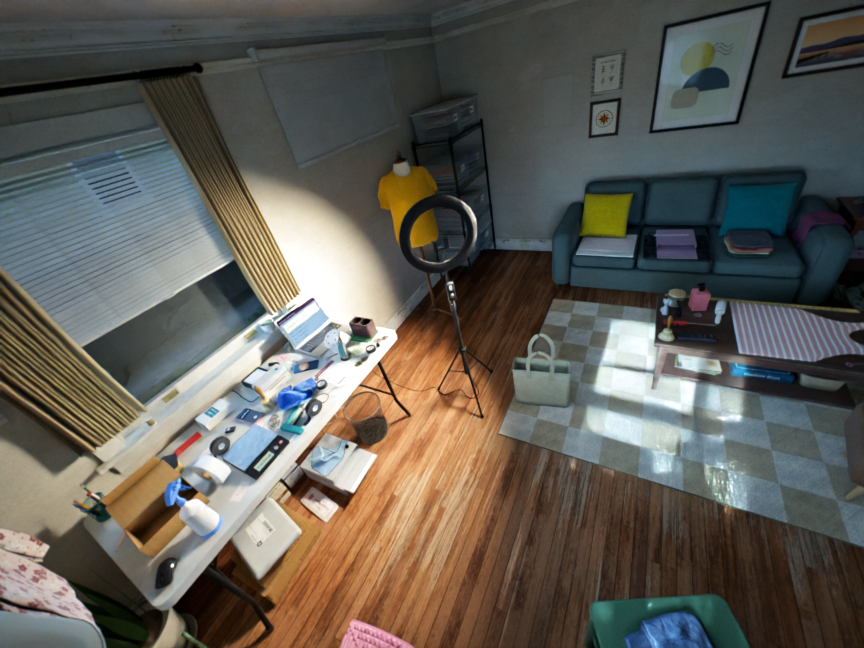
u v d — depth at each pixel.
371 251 3.007
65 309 1.411
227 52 1.819
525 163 3.669
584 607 1.507
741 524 1.630
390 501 2.060
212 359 2.005
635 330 2.774
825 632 1.312
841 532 1.530
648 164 3.173
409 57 3.115
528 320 3.155
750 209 2.654
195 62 1.701
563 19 2.863
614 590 1.532
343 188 2.636
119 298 1.604
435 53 3.454
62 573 1.517
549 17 2.896
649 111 2.951
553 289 3.466
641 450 1.997
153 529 1.402
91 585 1.611
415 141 3.356
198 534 1.318
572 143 3.358
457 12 3.157
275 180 2.147
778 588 1.433
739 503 1.694
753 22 2.407
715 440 1.958
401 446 2.351
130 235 1.555
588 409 2.282
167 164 1.633
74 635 0.613
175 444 1.766
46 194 1.317
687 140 2.947
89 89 1.389
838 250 2.227
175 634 1.611
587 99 3.101
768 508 1.654
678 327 2.125
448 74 3.511
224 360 2.066
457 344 3.085
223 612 1.770
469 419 2.416
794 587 1.426
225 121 1.854
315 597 1.741
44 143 1.301
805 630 1.326
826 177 2.690
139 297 1.605
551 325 3.027
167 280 1.700
